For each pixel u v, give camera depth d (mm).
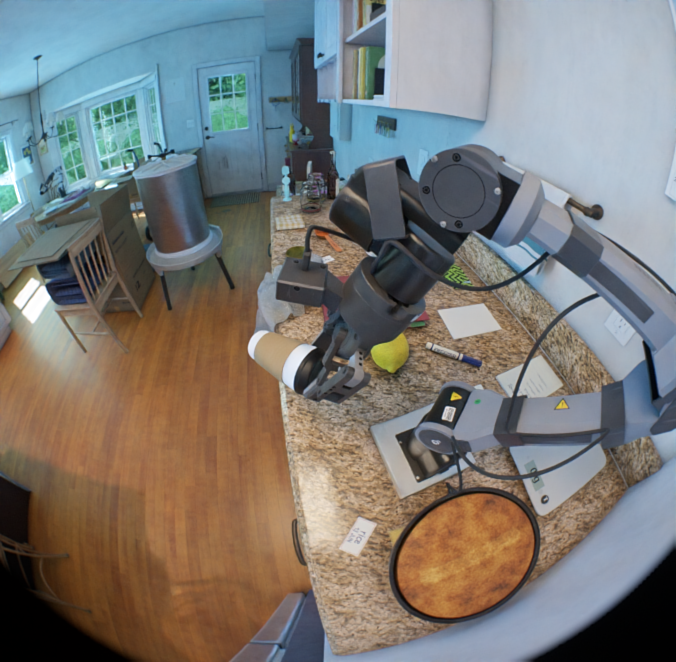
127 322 1757
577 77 309
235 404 1319
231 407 1301
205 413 1252
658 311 85
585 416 155
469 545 193
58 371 1252
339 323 299
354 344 243
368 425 423
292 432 411
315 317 646
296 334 601
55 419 949
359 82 891
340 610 149
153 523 678
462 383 309
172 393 1325
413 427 399
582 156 374
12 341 1318
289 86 3260
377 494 317
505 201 143
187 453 1041
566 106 371
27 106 1933
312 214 1137
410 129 1109
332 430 416
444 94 591
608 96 256
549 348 504
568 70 323
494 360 521
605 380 329
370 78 826
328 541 253
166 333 1708
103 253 1536
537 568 135
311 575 206
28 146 2251
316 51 1381
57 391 1120
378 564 217
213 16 2236
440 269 205
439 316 645
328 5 948
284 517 835
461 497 263
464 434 242
